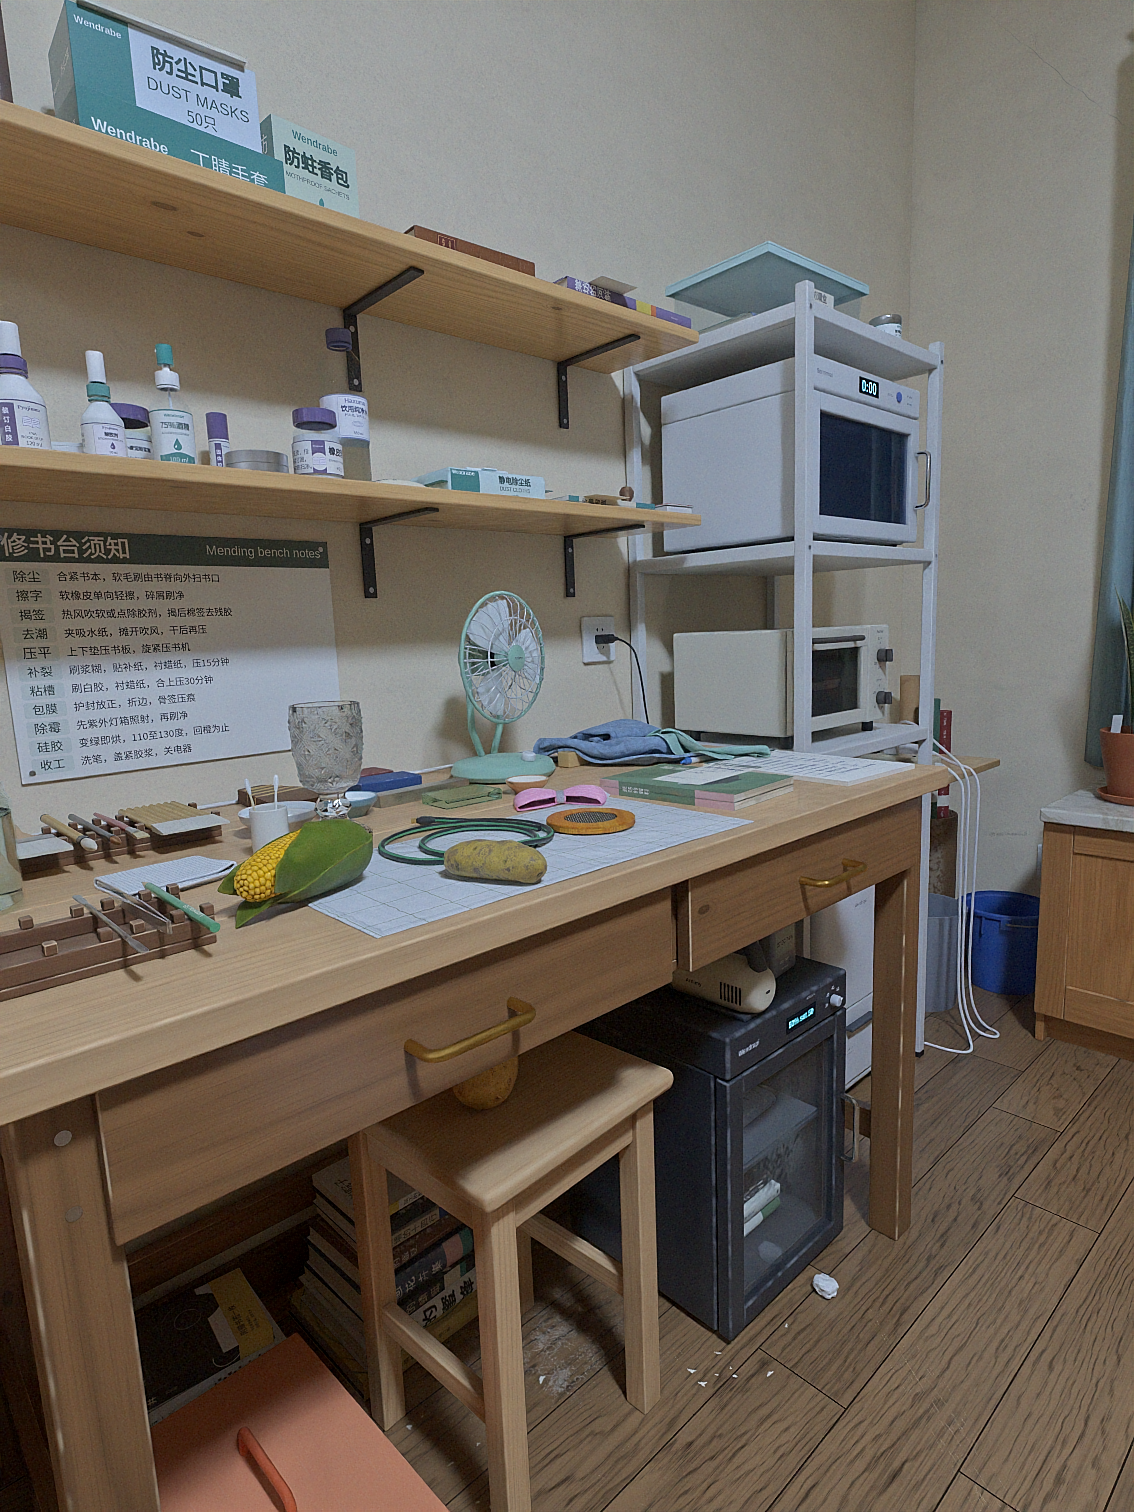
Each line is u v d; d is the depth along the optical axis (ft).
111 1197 1.635
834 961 5.207
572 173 4.853
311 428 3.495
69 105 2.771
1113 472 6.459
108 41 2.815
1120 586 6.514
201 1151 1.746
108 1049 1.565
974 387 7.357
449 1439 3.349
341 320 3.980
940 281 7.443
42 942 2.004
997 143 6.974
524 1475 2.884
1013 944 6.908
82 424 2.855
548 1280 4.149
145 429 3.448
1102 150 6.461
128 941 1.846
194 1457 2.905
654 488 5.561
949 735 7.604
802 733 4.658
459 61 4.286
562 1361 3.686
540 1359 3.700
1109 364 6.614
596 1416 3.422
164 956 1.962
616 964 2.579
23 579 3.192
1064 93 6.589
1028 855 7.557
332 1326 3.789
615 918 2.557
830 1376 3.559
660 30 5.228
